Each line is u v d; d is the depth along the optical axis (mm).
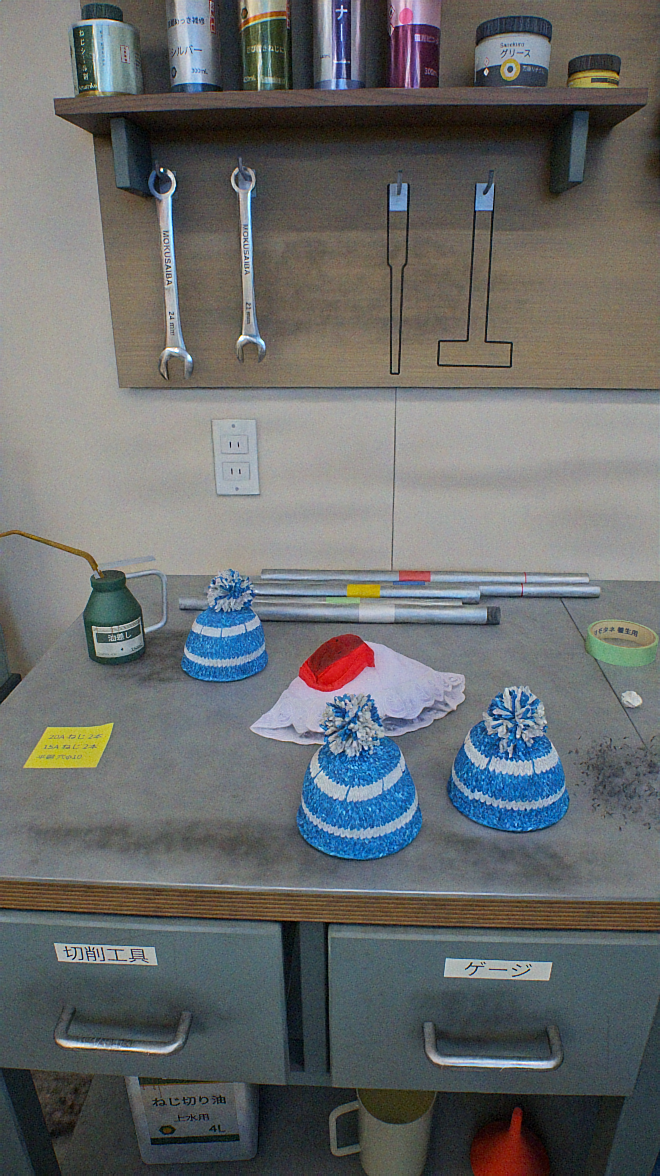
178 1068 694
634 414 1112
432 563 1222
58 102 858
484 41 849
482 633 1032
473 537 1201
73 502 1210
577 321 1045
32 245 1059
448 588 1117
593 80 850
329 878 606
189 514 1209
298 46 930
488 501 1176
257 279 1044
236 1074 693
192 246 1031
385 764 635
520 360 1070
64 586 1271
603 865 617
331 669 810
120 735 802
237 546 1227
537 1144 1011
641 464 1141
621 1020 640
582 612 1096
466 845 641
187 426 1153
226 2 915
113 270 1048
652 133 948
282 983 644
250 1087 965
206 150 983
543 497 1169
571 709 846
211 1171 1005
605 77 848
